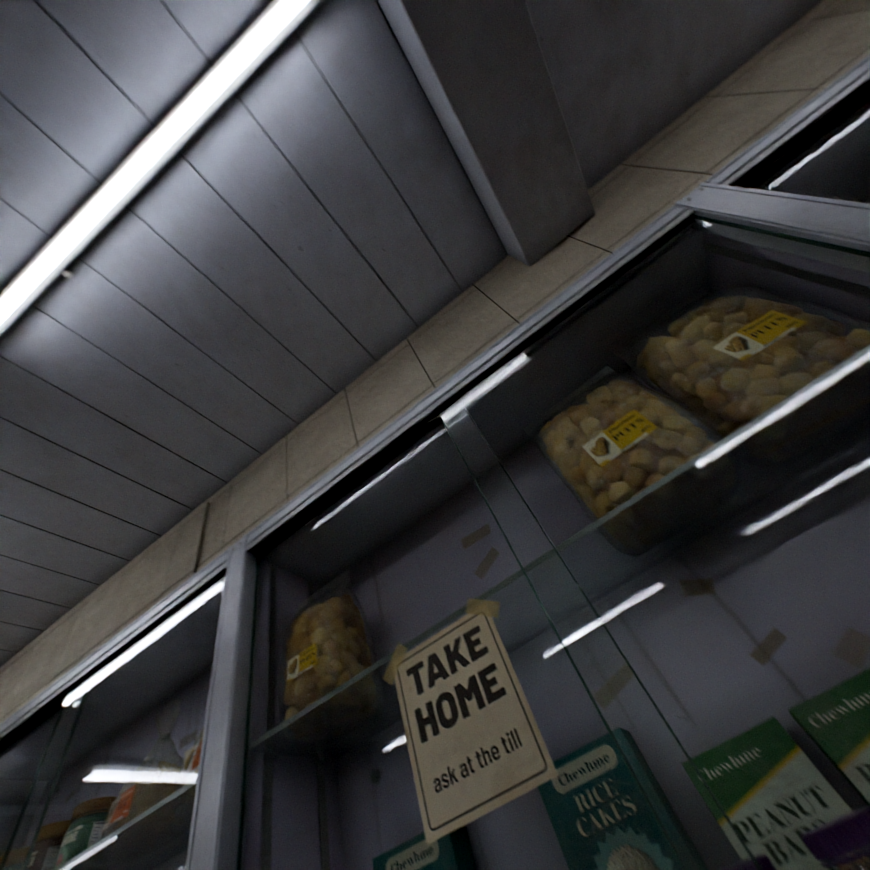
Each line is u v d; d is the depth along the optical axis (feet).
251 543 2.680
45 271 3.332
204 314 4.092
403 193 3.944
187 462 5.031
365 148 3.650
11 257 3.421
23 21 2.722
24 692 5.228
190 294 3.952
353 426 4.393
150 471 4.963
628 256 2.188
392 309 4.599
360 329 4.634
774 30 4.010
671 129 4.181
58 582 5.577
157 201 3.468
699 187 2.173
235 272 3.947
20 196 3.218
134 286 3.786
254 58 3.031
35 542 5.107
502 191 3.700
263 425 5.018
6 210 3.243
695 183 3.477
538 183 3.745
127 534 5.422
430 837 1.268
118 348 4.058
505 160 3.557
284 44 3.123
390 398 4.281
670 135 4.128
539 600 1.441
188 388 4.490
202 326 4.153
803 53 3.660
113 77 2.981
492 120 3.355
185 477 5.149
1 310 3.394
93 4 2.761
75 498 4.900
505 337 2.387
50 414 4.251
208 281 3.929
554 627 1.363
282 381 4.745
